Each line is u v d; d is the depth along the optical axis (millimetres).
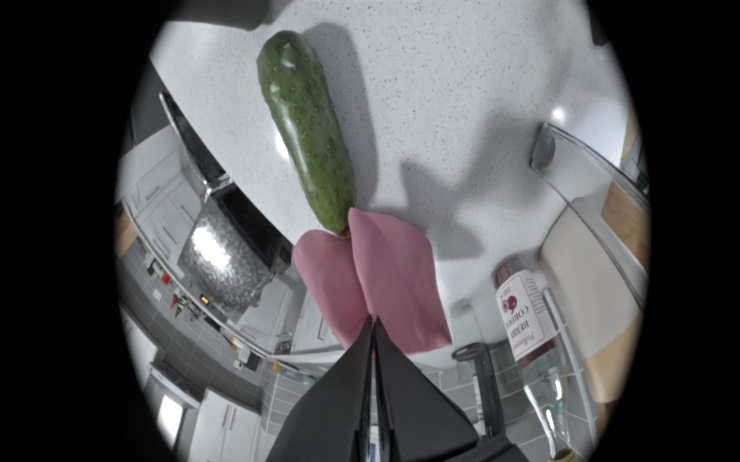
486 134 115
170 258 577
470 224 172
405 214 168
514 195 145
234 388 970
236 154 124
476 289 254
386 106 111
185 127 347
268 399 1028
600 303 65
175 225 673
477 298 273
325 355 607
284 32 54
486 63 82
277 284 1598
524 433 291
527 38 59
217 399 654
